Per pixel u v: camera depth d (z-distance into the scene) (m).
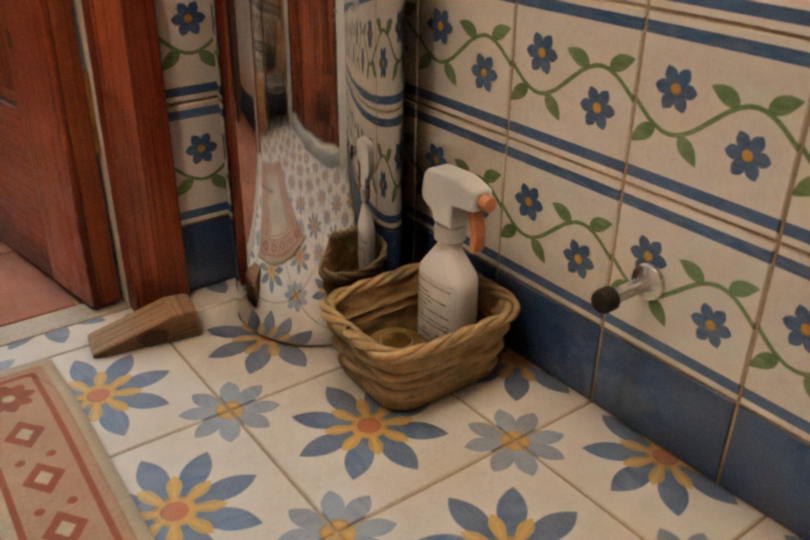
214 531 0.674
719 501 0.711
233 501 0.706
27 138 0.952
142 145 0.894
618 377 0.795
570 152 0.767
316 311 0.902
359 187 0.851
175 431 0.791
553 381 0.871
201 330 0.955
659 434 0.771
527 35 0.771
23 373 0.865
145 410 0.818
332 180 0.833
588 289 0.797
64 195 0.929
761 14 0.577
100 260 0.966
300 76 0.780
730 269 0.657
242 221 0.887
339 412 0.819
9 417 0.797
